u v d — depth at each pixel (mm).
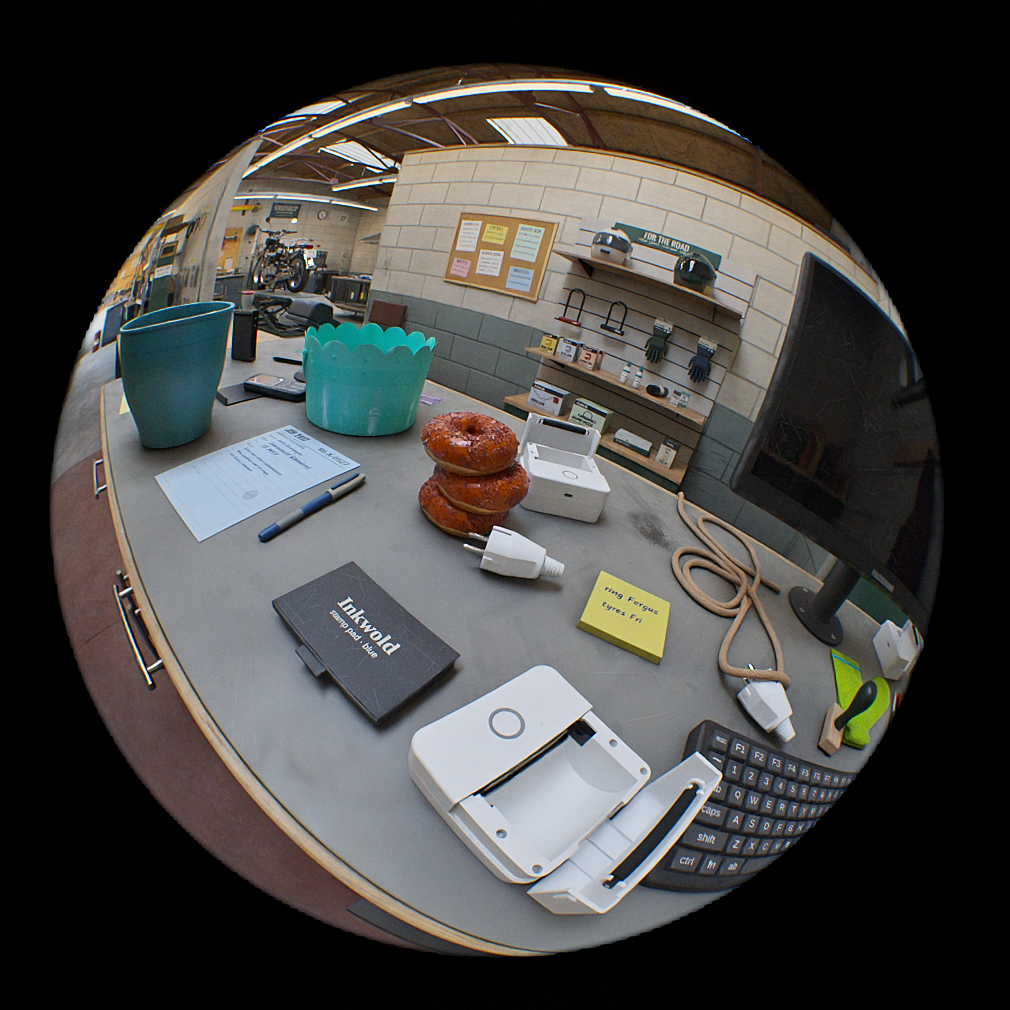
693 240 1765
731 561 452
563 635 295
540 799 175
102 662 691
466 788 141
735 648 318
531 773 179
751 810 152
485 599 310
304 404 546
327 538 320
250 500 329
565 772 192
